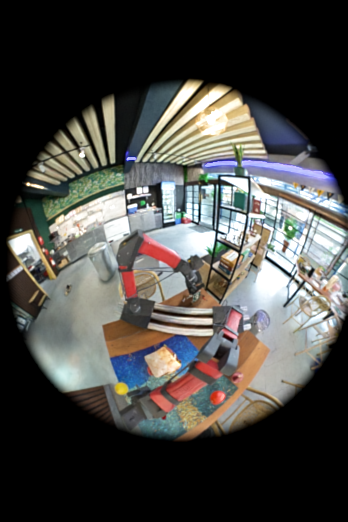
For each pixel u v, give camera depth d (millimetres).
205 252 2577
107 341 327
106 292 1489
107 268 1670
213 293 1362
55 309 643
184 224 4693
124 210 3386
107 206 2818
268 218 3343
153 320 513
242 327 393
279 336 565
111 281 1737
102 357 510
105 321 1012
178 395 59
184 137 985
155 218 3921
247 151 848
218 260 1442
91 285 1563
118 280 1776
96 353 515
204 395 120
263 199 3130
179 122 435
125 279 364
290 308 830
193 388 69
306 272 605
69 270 1898
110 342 328
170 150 1556
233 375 173
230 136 619
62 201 1145
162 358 282
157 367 239
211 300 624
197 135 794
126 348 330
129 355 297
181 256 438
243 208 694
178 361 292
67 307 874
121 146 946
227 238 999
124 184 2748
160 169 3156
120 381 140
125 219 3056
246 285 1598
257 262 1856
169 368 241
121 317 465
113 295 1460
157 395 59
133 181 2883
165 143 1205
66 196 1194
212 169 2554
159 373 215
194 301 599
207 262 1408
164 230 4029
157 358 280
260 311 874
